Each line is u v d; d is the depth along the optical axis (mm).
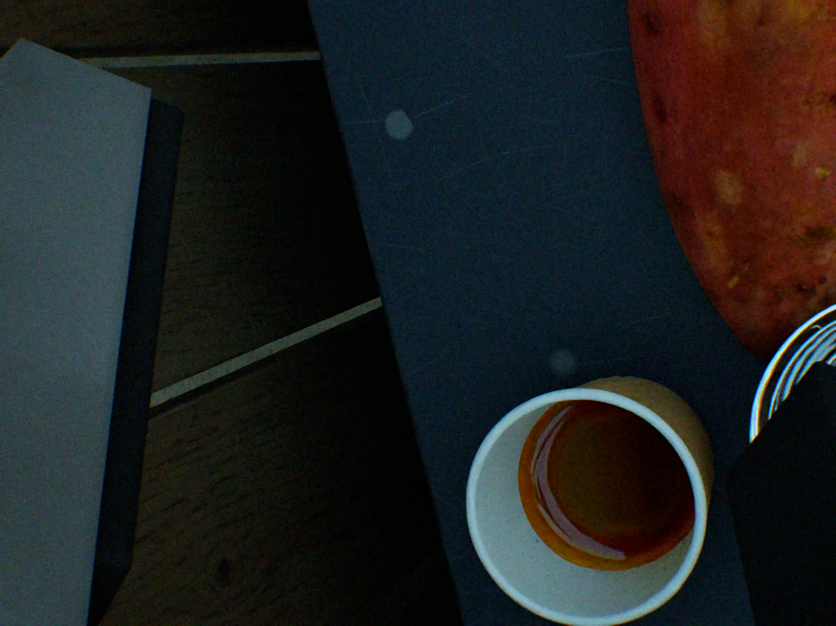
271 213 714
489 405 585
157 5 657
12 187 88
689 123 497
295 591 659
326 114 795
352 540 719
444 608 799
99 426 78
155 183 95
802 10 470
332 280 760
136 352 85
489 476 529
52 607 69
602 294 573
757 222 500
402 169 584
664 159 512
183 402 612
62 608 70
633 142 565
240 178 693
